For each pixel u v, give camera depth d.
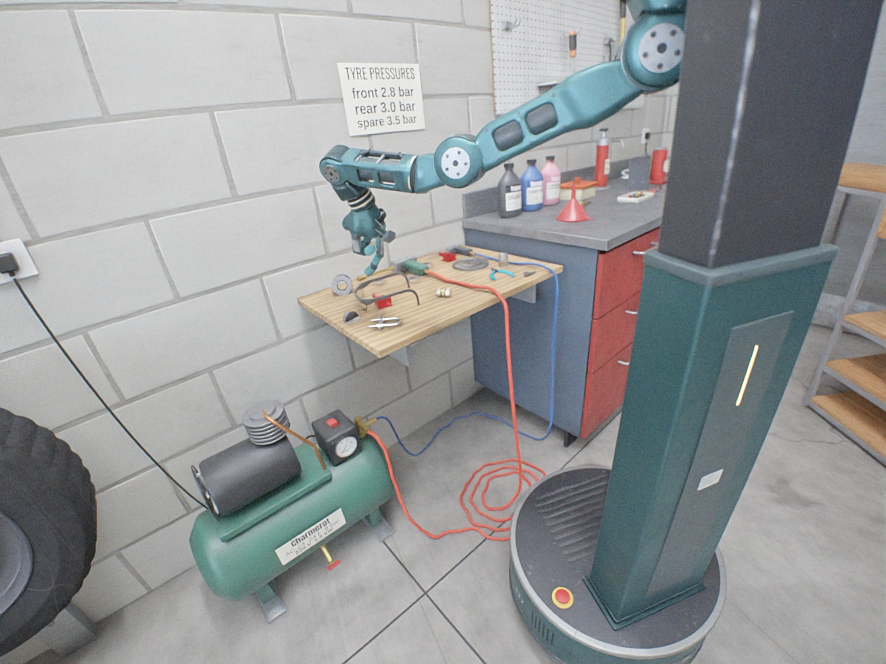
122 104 0.802
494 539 1.247
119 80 0.785
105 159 0.813
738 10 0.329
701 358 0.471
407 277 1.245
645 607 0.788
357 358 1.436
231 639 1.033
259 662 0.977
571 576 0.890
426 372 1.698
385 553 1.247
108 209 0.845
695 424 0.531
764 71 0.343
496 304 1.598
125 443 1.008
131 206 0.872
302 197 1.131
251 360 1.178
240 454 0.964
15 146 0.708
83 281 0.852
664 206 0.475
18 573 0.736
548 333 1.434
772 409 0.579
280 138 1.042
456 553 1.225
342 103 1.121
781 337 0.500
